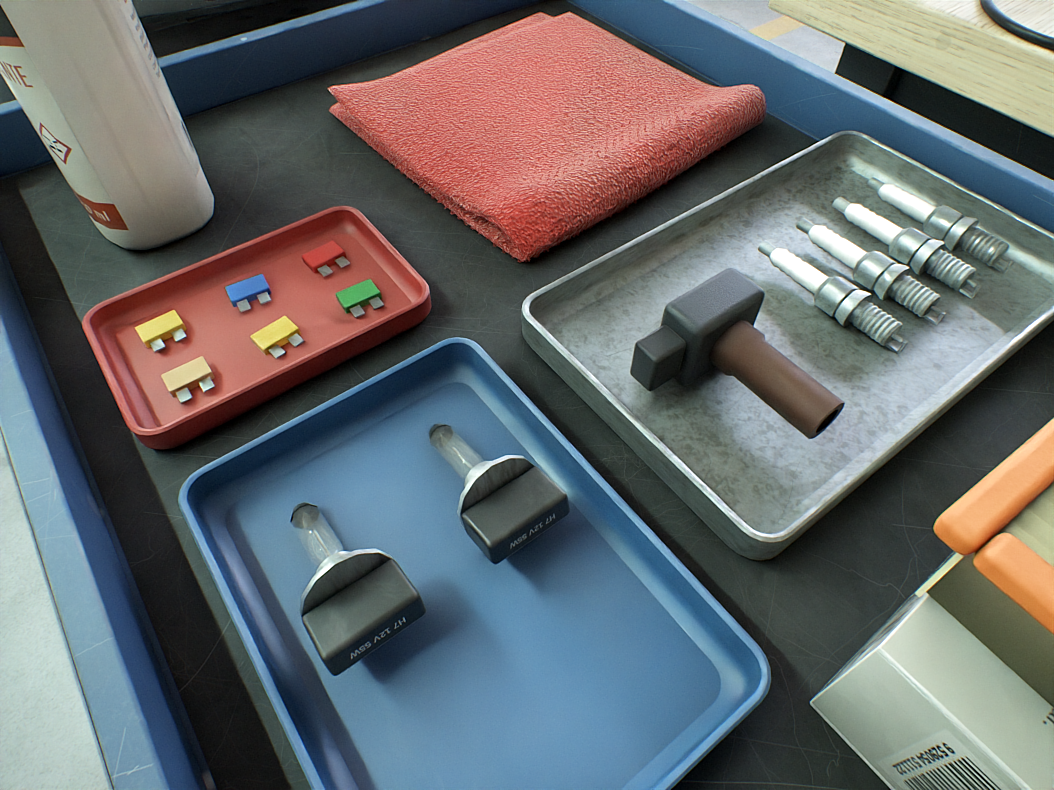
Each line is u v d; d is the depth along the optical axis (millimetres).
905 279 326
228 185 402
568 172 375
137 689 198
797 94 430
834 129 421
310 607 218
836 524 265
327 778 204
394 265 347
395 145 410
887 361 312
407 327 324
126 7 296
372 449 282
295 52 466
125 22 296
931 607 187
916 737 186
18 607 1090
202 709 224
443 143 407
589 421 296
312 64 478
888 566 254
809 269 332
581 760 211
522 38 489
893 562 255
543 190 360
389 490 270
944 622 184
